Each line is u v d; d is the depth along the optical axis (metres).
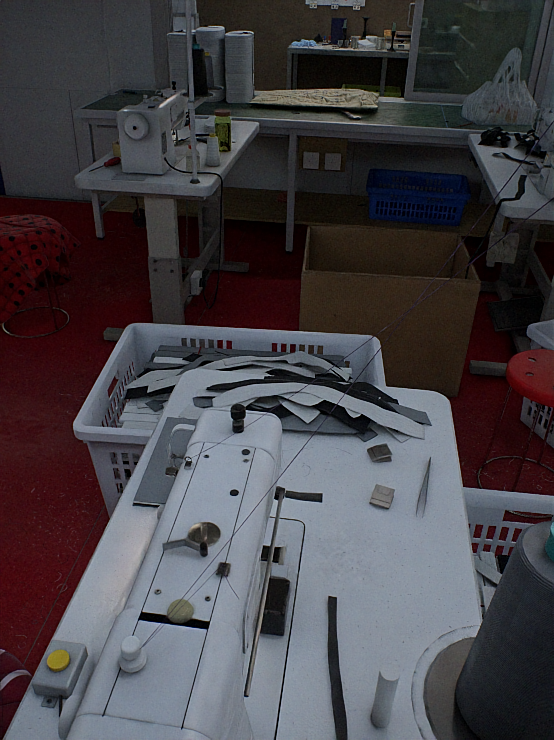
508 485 2.196
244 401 1.217
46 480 2.167
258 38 6.797
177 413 1.225
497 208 2.393
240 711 0.609
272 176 4.367
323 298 2.453
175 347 2.019
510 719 0.393
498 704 0.395
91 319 3.129
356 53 6.197
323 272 2.398
